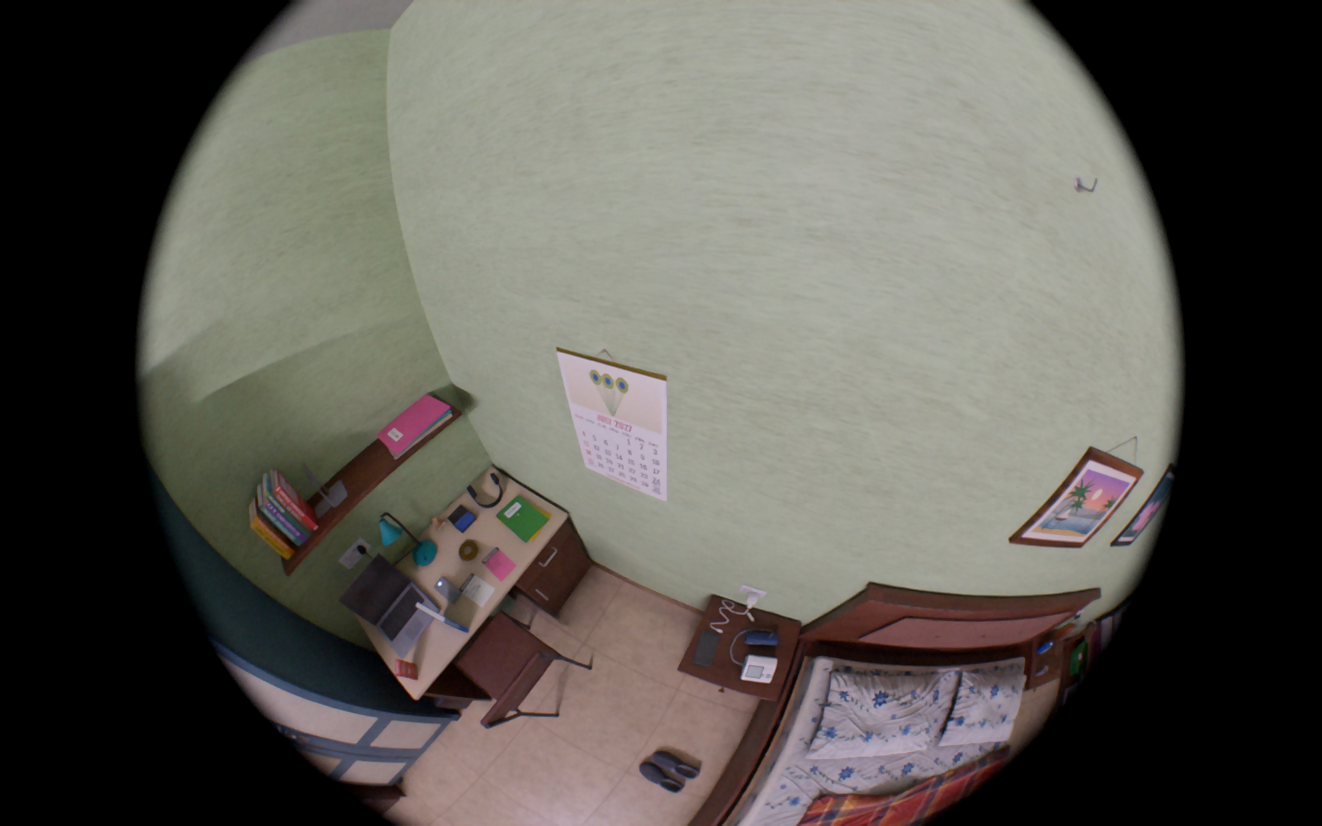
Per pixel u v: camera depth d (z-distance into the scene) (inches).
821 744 18.57
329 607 22.83
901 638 27.29
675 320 21.41
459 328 36.97
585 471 40.27
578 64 13.50
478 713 32.53
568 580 58.14
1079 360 7.34
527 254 24.32
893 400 16.70
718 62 11.04
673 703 40.73
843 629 32.72
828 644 38.50
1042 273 7.75
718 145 13.94
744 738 30.73
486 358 37.16
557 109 15.97
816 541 27.24
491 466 60.46
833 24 7.15
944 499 17.70
